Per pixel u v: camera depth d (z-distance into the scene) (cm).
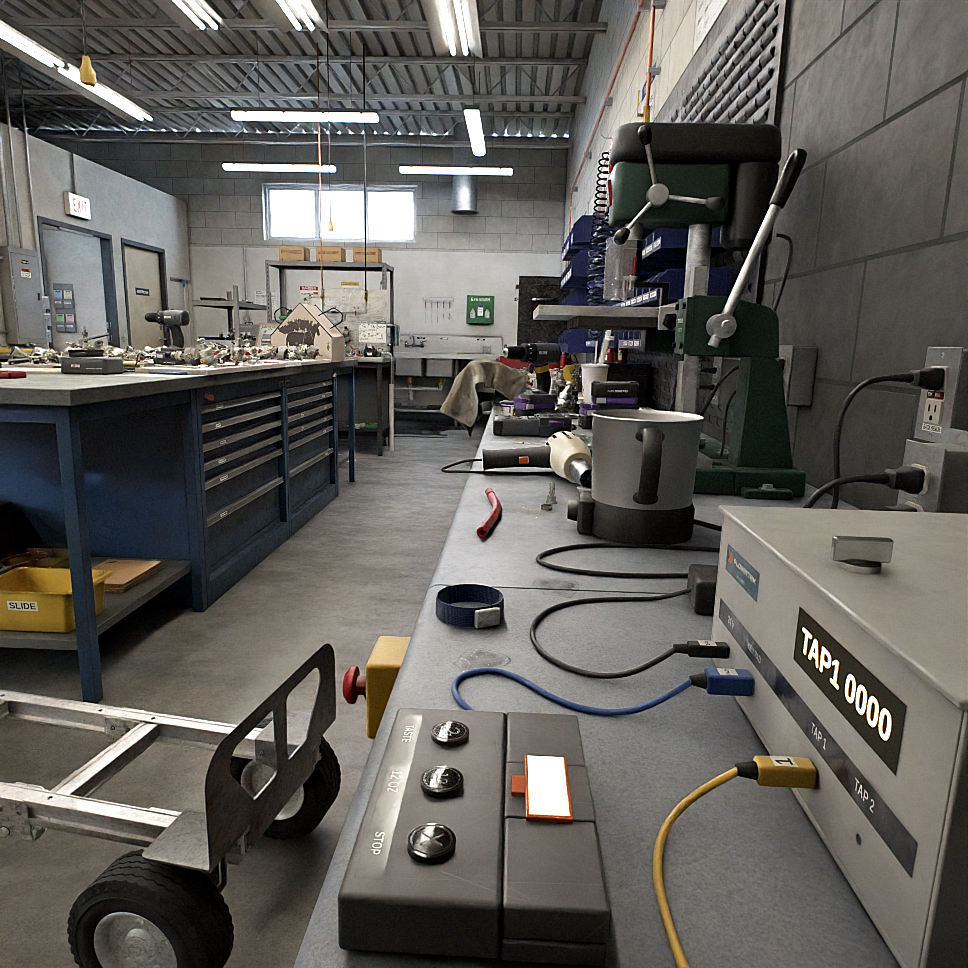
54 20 502.9
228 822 108.4
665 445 85.5
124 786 167.2
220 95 647.9
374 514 432.5
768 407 120.1
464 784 35.2
